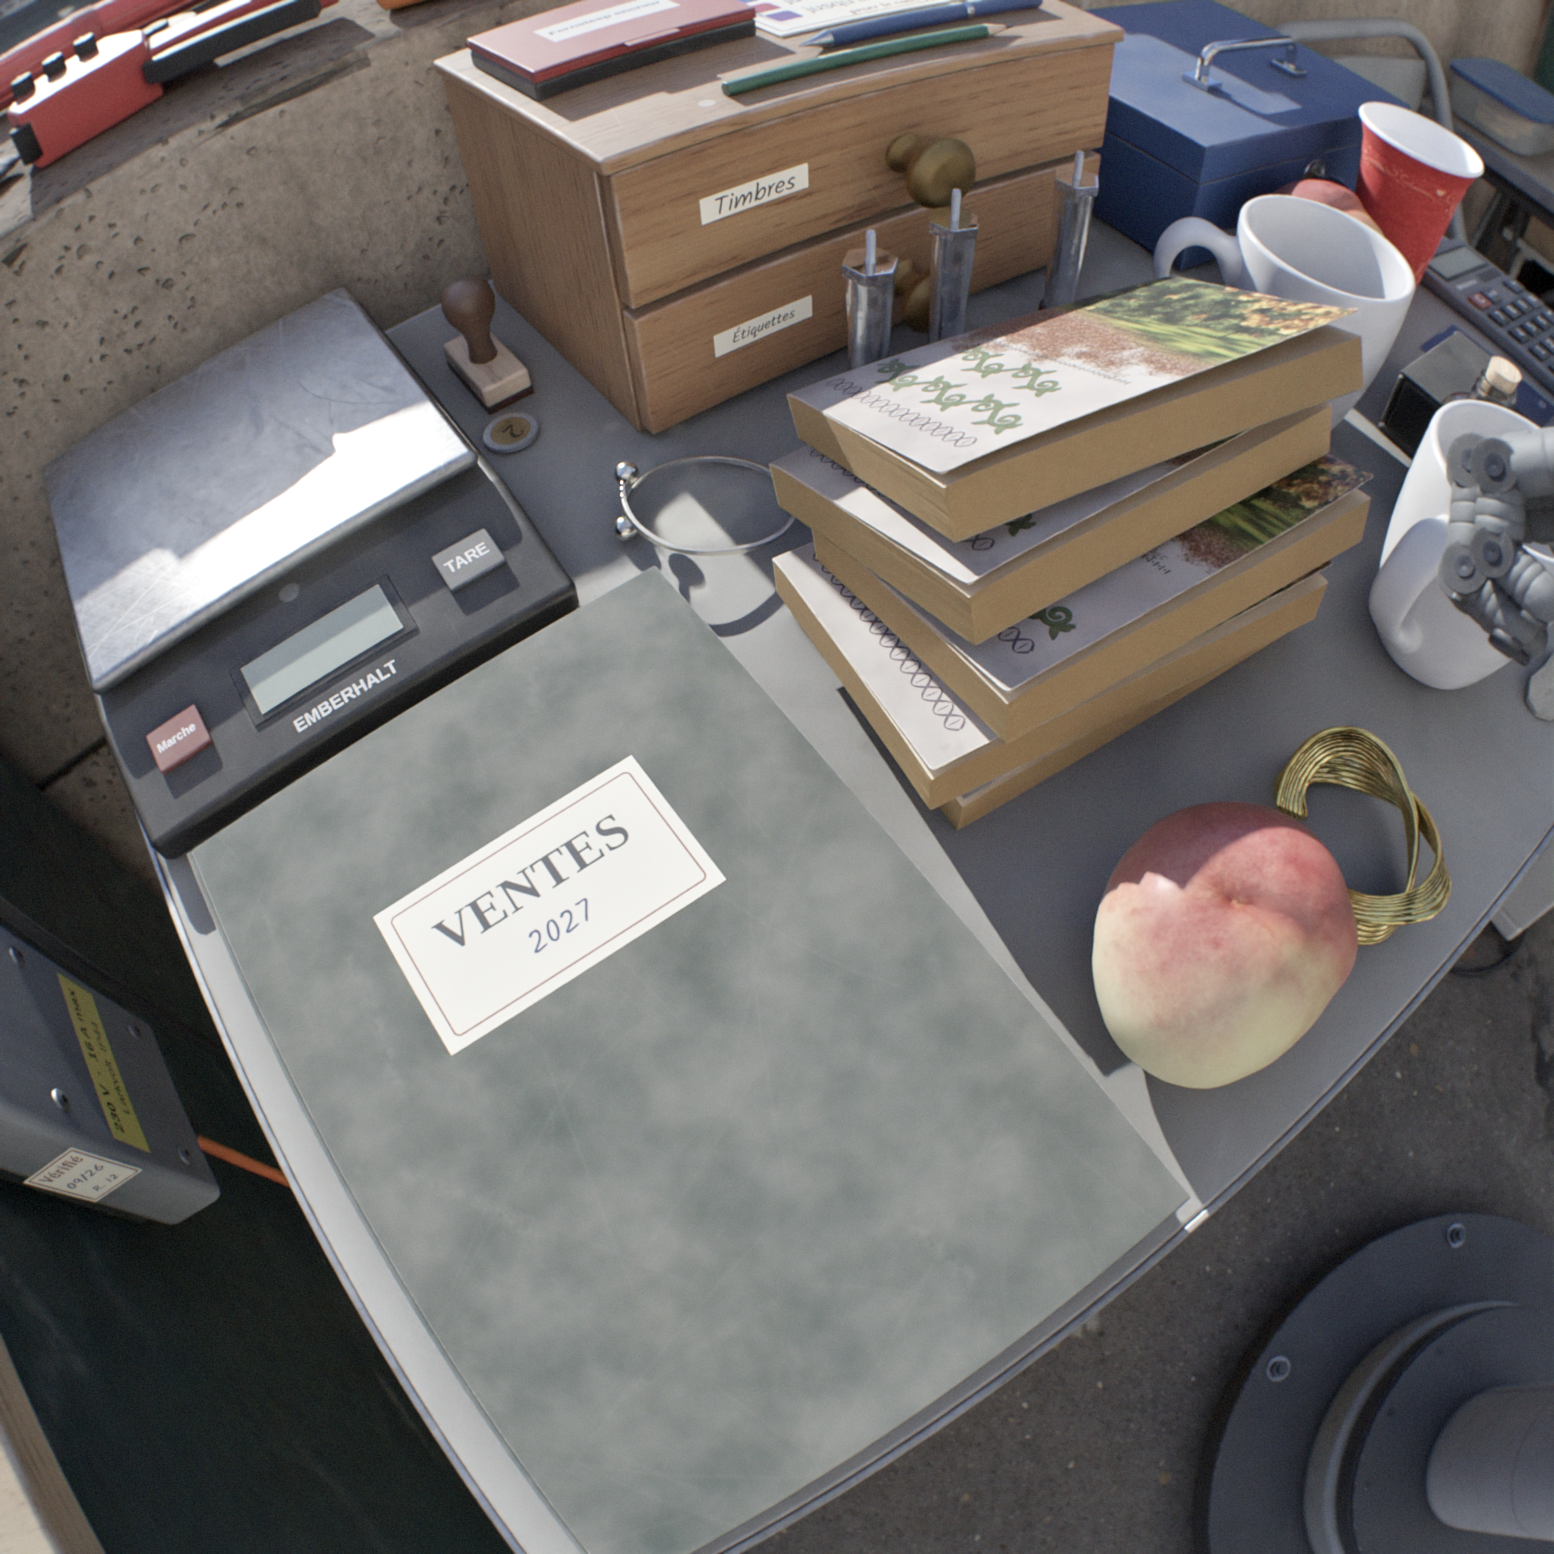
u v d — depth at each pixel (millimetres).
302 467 412
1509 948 1066
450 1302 285
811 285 438
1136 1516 827
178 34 418
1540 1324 737
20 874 525
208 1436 358
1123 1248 282
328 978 335
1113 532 305
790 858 346
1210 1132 314
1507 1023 1024
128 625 380
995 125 412
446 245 566
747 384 465
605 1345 278
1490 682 386
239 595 386
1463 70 783
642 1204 298
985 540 300
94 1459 271
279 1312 523
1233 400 295
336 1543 383
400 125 484
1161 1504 830
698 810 356
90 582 394
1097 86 419
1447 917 340
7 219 397
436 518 410
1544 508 229
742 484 449
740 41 381
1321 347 298
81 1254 363
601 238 377
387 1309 302
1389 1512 678
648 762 365
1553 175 790
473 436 475
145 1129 410
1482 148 813
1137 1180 291
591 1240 293
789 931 335
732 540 435
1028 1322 274
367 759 372
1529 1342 731
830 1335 277
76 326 453
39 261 412
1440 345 433
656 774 363
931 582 306
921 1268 284
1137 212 514
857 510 328
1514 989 1042
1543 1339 729
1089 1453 866
